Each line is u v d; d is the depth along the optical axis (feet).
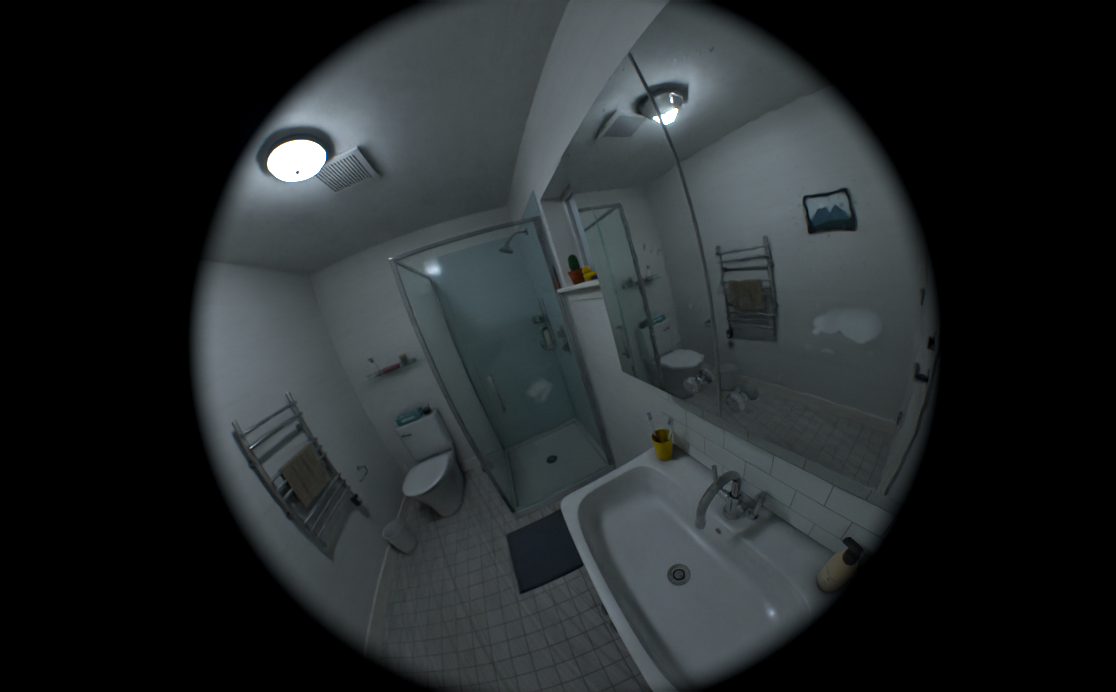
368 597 2.524
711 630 0.941
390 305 5.867
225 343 1.881
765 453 1.405
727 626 0.913
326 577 2.016
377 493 4.846
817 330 0.601
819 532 0.936
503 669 1.744
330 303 5.207
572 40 1.347
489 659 1.910
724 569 1.385
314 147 1.515
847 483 0.776
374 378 5.960
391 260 3.402
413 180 3.523
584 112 1.841
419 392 6.483
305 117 1.118
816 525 0.969
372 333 5.787
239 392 2.023
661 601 1.343
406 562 3.939
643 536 2.036
